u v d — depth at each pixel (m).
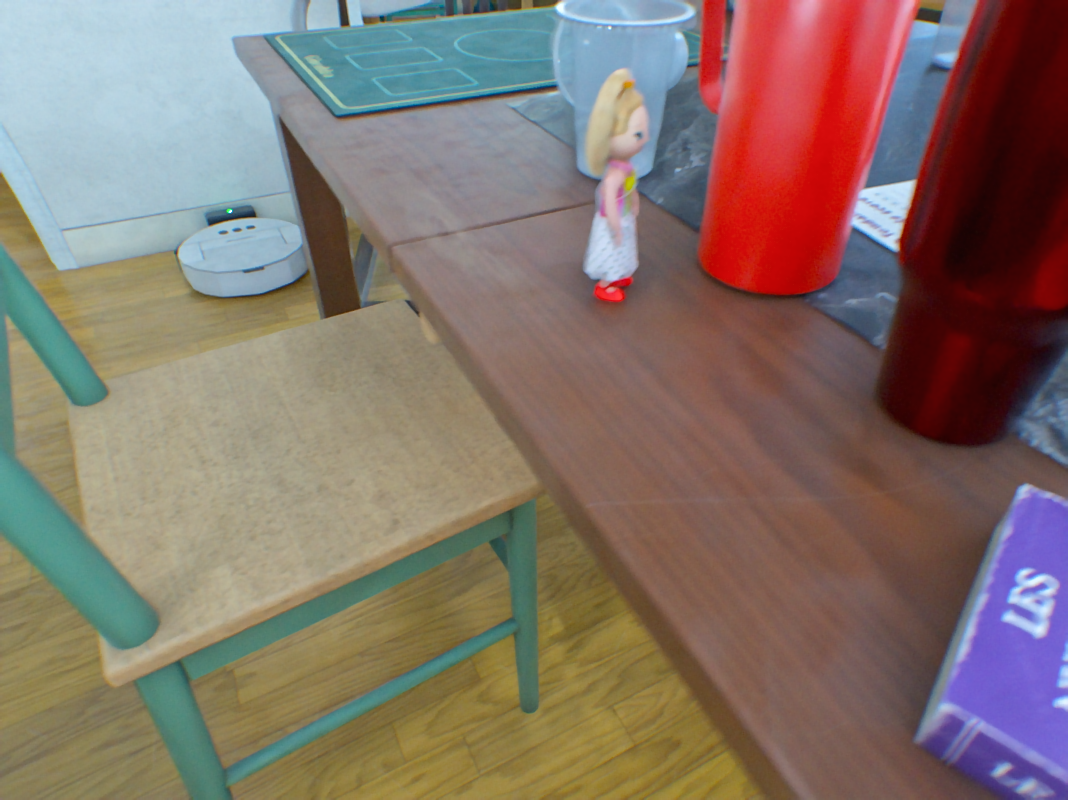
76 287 1.855
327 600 0.650
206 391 0.796
